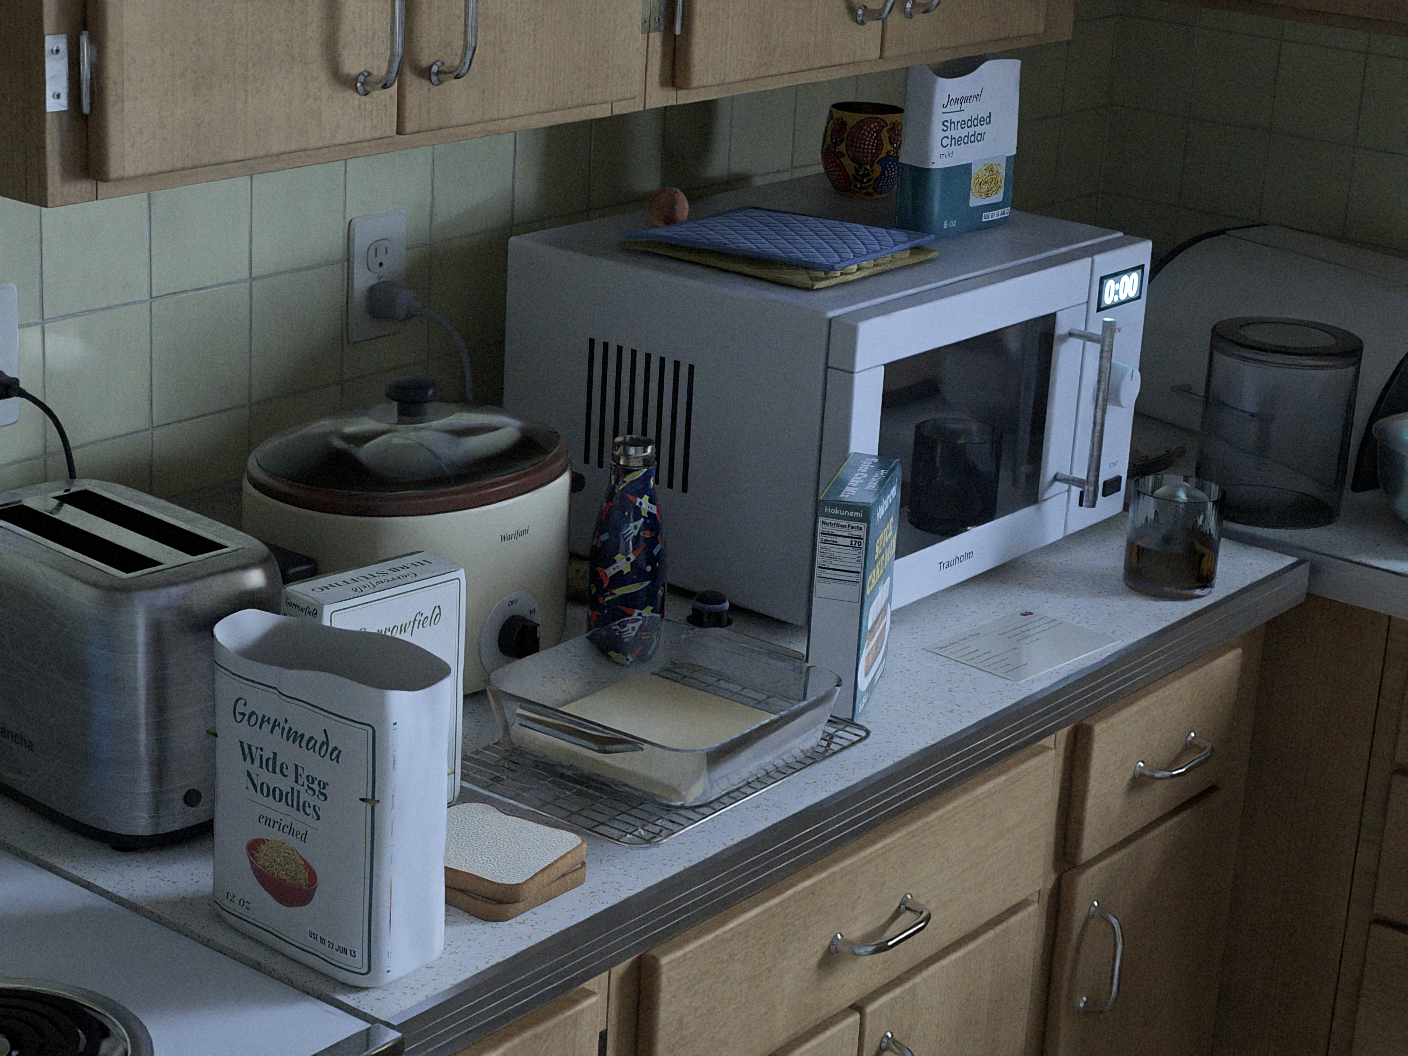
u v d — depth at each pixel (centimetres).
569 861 188.1
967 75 252.9
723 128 279.8
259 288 233.6
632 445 225.6
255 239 231.9
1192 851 262.3
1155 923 259.6
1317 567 266.5
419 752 170.0
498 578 215.5
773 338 230.6
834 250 238.4
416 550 210.1
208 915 182.0
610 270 240.1
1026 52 322.8
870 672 222.8
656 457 241.5
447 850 187.4
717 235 241.7
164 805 189.0
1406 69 316.9
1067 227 264.0
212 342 230.8
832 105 271.7
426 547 210.4
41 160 172.1
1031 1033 248.7
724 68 221.3
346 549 209.3
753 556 237.2
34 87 171.0
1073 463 260.1
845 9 232.6
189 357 229.1
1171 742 252.7
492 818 192.6
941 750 215.7
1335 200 325.9
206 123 179.0
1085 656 236.6
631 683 216.0
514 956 178.8
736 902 203.8
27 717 192.1
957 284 239.9
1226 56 330.5
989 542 250.8
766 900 204.0
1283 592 260.9
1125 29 338.1
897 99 303.6
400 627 191.0
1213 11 330.3
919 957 224.2
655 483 242.2
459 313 254.6
